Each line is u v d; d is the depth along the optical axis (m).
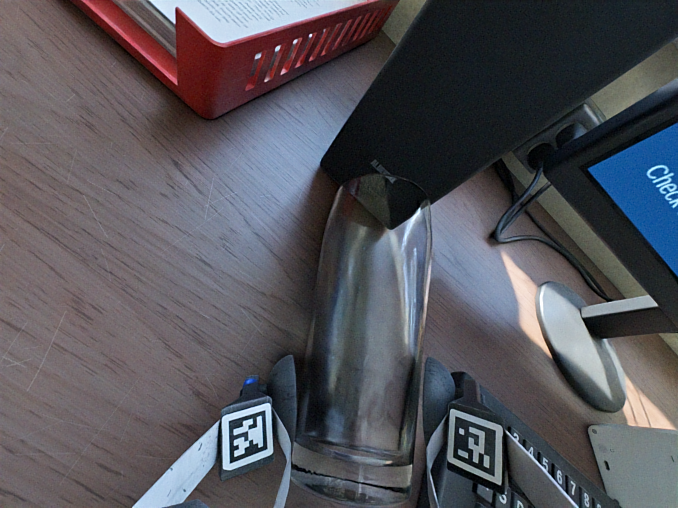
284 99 0.265
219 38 0.213
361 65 0.360
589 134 0.233
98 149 0.167
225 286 0.176
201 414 0.146
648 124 0.198
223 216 0.192
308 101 0.281
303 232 0.220
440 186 0.205
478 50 0.143
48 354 0.126
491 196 0.411
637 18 0.114
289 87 0.274
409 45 0.156
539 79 0.140
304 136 0.260
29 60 0.166
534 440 0.240
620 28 0.117
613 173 0.226
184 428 0.141
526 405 0.279
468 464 0.097
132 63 0.199
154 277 0.158
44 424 0.118
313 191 0.241
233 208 0.198
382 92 0.179
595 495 0.255
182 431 0.140
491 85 0.151
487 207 0.392
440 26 0.144
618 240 0.260
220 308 0.169
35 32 0.174
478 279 0.317
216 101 0.198
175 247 0.169
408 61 0.161
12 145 0.147
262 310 0.182
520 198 0.363
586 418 0.324
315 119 0.276
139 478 0.126
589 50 0.126
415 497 0.188
